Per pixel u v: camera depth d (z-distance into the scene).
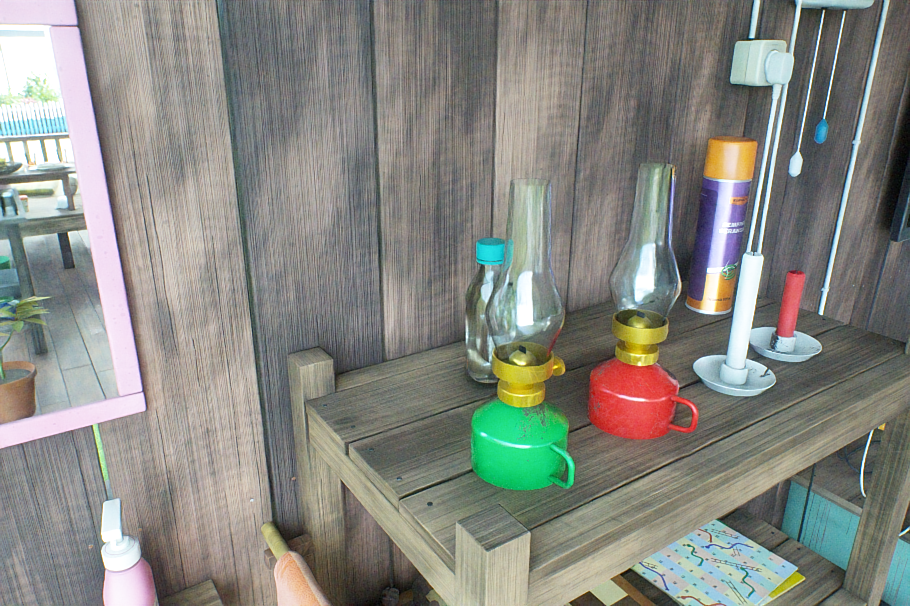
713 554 1.058
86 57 0.577
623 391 0.669
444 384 0.784
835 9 1.147
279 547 0.777
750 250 1.109
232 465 0.771
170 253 0.664
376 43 0.717
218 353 0.722
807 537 1.597
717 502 0.641
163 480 0.730
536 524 0.558
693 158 1.059
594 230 0.983
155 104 0.617
